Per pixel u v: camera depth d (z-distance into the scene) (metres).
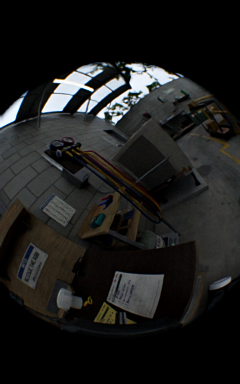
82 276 0.314
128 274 0.172
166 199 1.371
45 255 0.338
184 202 1.107
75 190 0.837
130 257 0.214
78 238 0.656
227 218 0.439
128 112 2.559
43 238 0.383
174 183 1.426
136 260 0.192
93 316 0.086
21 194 0.472
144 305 0.078
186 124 1.888
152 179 1.141
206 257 0.446
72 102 1.165
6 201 0.346
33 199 0.541
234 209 0.383
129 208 0.739
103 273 0.239
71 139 0.434
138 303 0.089
